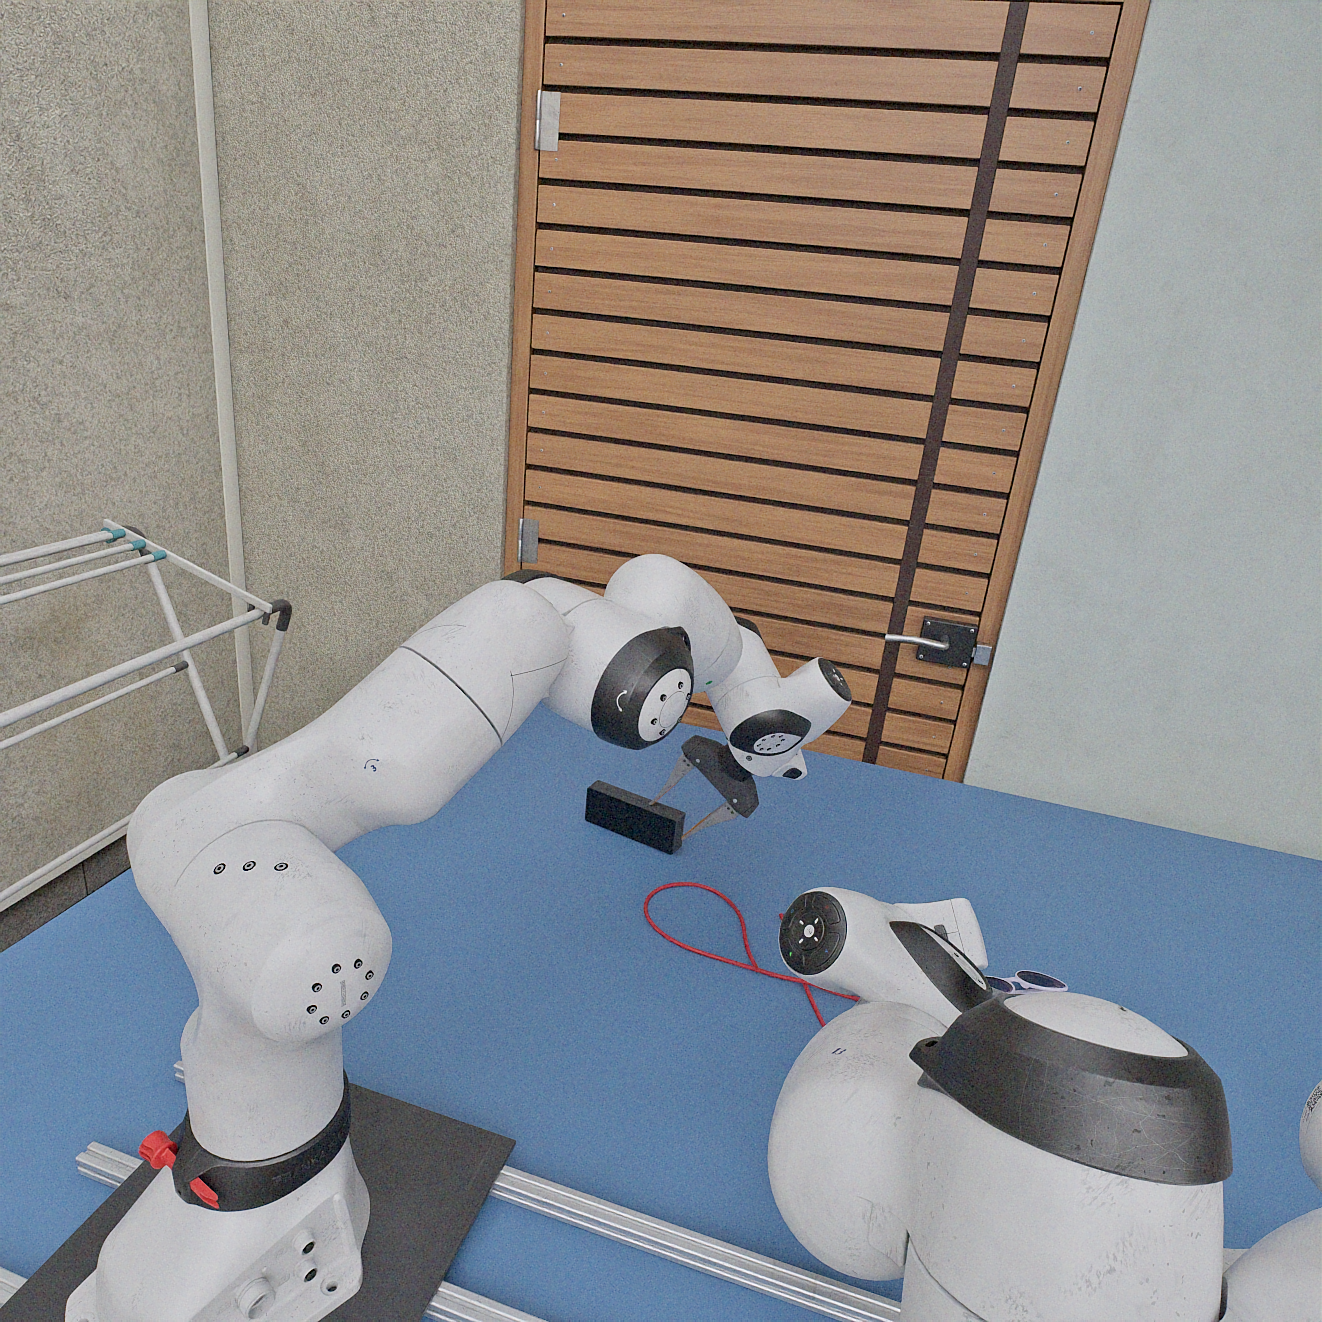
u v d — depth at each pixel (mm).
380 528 2088
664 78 1646
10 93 1465
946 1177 346
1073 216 1561
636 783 1553
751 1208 830
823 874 1350
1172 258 1507
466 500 2005
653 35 1628
